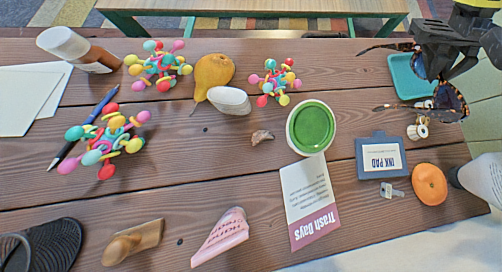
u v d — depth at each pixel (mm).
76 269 321
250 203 403
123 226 353
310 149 352
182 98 465
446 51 349
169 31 1305
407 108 307
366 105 549
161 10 641
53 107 406
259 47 563
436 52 347
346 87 561
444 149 537
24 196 345
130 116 428
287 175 435
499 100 719
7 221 329
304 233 397
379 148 488
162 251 349
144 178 387
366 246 411
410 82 608
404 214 449
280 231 393
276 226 395
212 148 432
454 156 534
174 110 450
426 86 613
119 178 380
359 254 384
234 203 398
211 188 401
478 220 460
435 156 524
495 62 261
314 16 791
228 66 448
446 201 479
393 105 306
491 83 748
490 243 361
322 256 389
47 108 404
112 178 378
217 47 537
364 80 583
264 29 1454
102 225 348
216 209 388
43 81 421
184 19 1362
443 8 1982
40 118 397
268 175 430
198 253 280
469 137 821
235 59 532
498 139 722
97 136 352
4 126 377
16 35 1115
